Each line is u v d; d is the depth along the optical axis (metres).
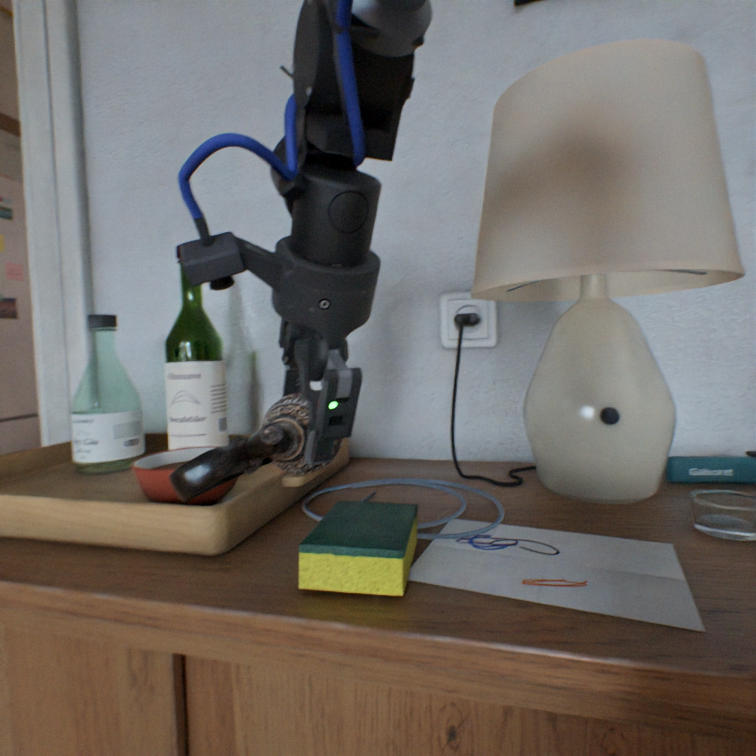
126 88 0.827
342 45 0.236
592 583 0.323
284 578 0.346
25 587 0.349
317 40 0.251
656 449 0.467
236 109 0.775
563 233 0.422
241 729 0.359
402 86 0.277
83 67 0.848
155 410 0.846
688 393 0.629
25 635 0.390
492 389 0.693
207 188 0.797
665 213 0.401
